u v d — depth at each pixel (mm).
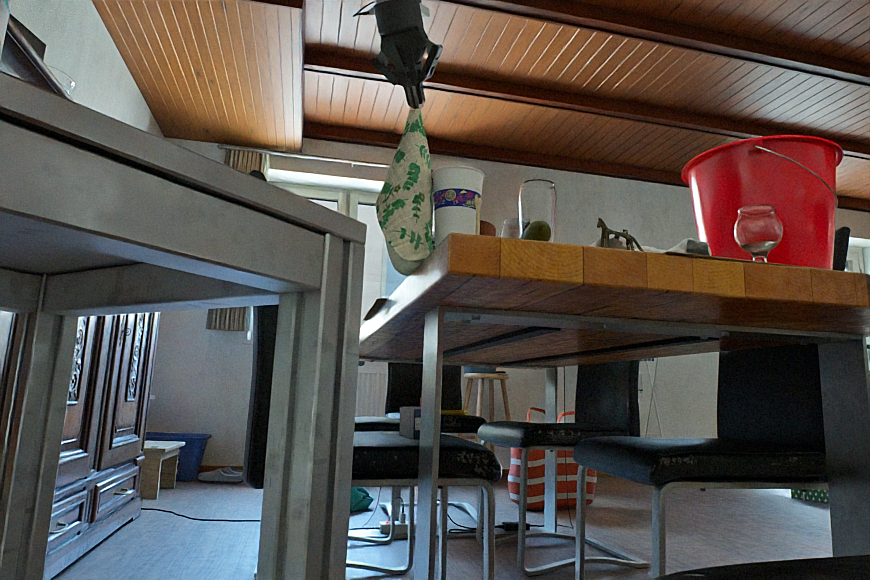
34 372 547
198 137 4119
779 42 3115
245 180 323
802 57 3152
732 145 1027
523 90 3659
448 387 3131
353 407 388
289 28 2830
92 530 1921
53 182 238
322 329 368
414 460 1101
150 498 2883
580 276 749
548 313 1000
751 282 809
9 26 1051
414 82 984
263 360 1091
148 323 2454
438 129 4340
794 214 976
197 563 1870
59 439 562
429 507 906
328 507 369
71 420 1678
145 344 2436
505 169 4698
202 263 305
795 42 3107
